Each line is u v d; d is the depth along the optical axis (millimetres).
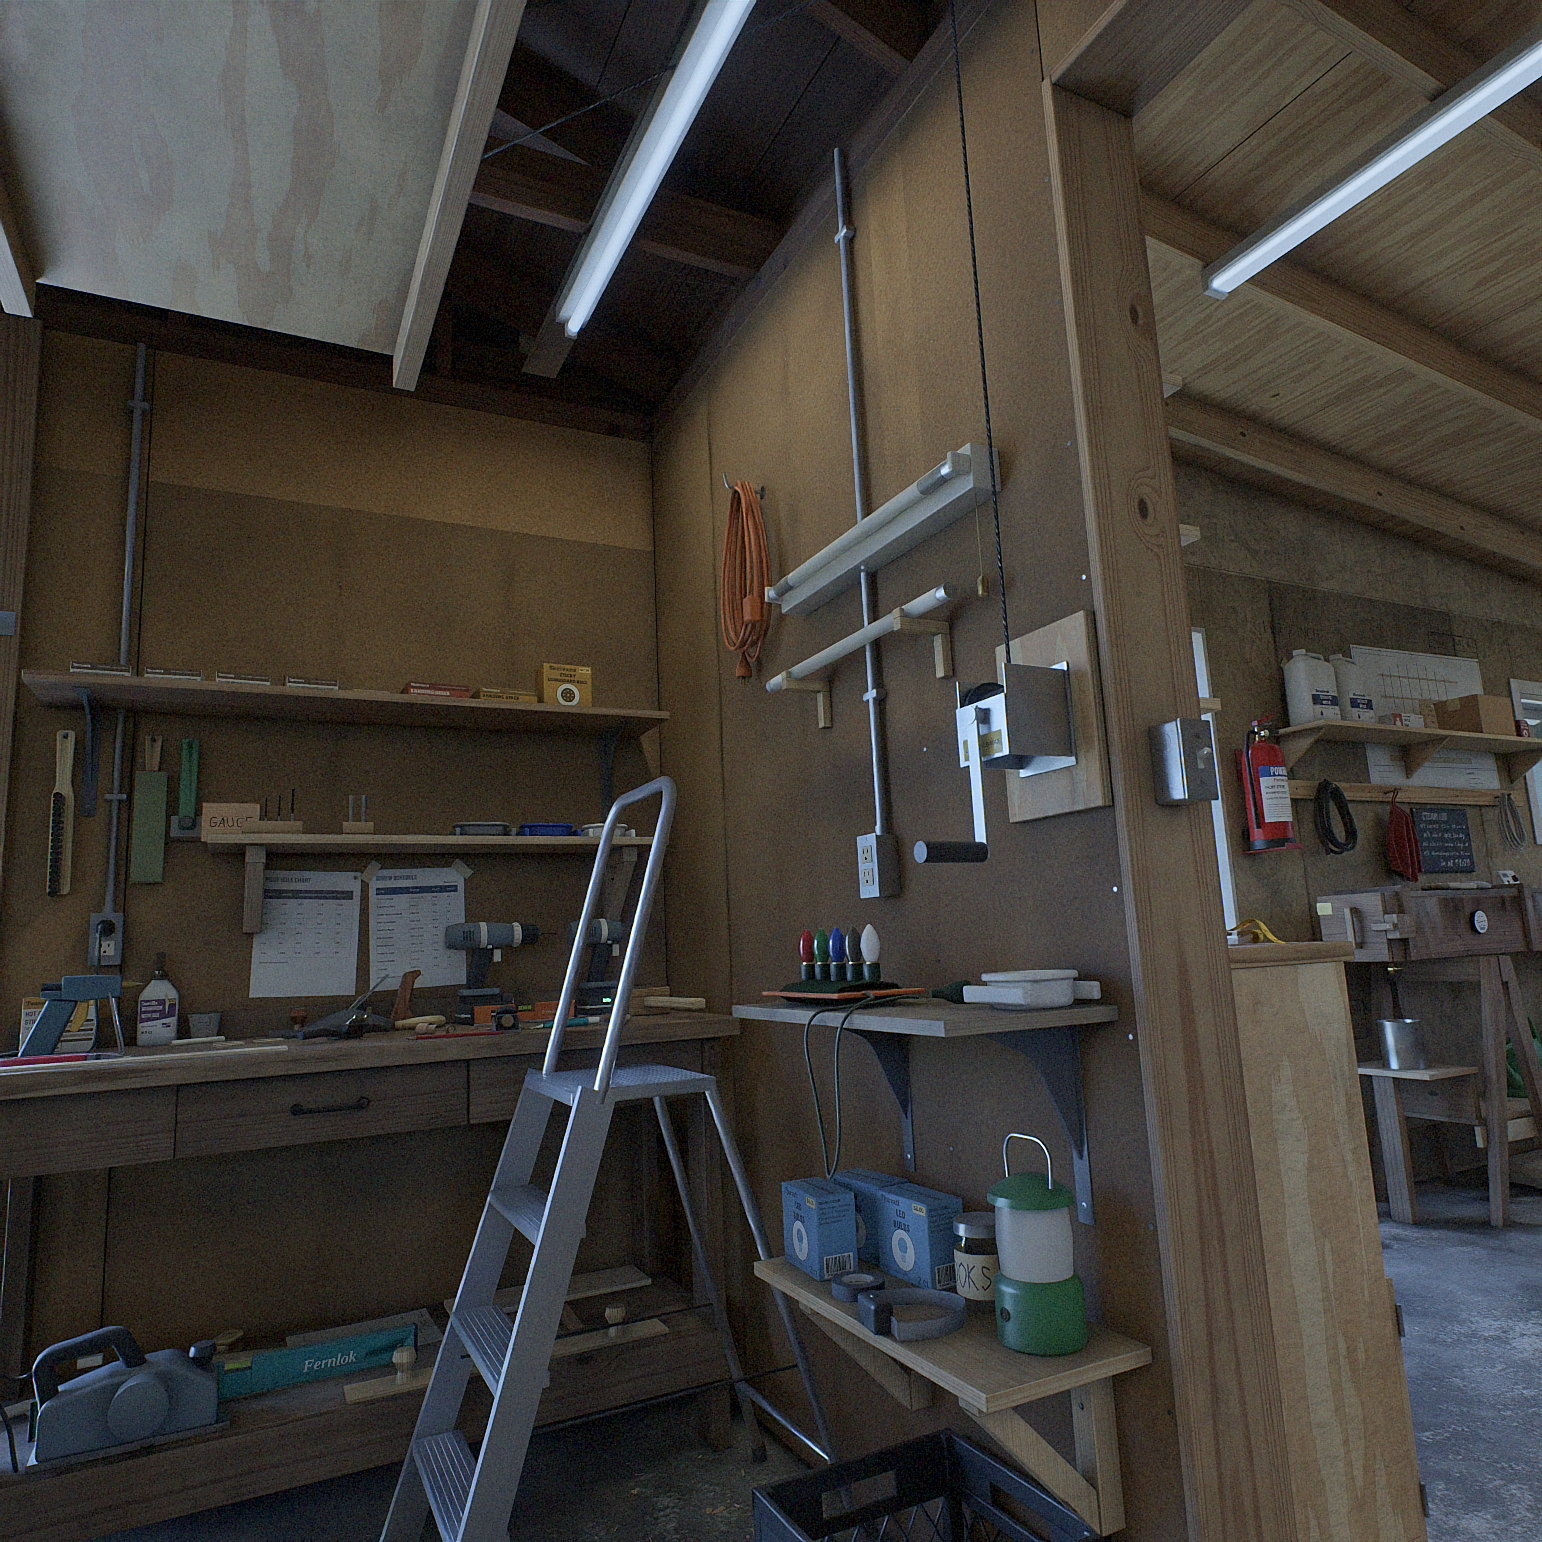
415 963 2401
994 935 1506
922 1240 1463
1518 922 3751
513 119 2145
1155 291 3003
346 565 2480
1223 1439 1186
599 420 2853
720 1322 1984
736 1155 1704
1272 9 2139
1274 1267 1435
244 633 2354
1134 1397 1245
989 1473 1430
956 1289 1451
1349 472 3881
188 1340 2088
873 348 1859
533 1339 1488
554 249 2661
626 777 2714
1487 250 2802
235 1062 1730
